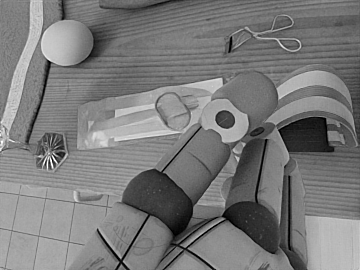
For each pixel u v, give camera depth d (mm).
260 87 110
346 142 257
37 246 1375
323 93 184
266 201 86
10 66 443
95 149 359
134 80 367
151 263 72
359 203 256
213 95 116
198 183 92
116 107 359
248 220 78
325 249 476
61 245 1336
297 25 317
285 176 128
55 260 1325
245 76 114
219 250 71
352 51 292
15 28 463
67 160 368
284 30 321
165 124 315
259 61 321
